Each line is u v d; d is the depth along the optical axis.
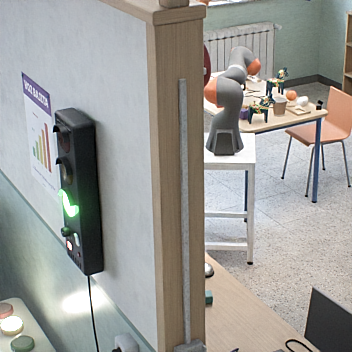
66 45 2.477
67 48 2.475
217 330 3.241
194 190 2.124
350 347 3.426
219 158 4.882
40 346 3.216
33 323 3.360
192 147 2.070
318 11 8.130
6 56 3.100
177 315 2.253
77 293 2.944
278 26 7.756
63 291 3.104
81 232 2.507
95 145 2.417
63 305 3.147
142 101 2.064
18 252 3.621
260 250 5.275
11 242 3.700
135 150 2.174
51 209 3.007
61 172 2.550
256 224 5.602
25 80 2.938
